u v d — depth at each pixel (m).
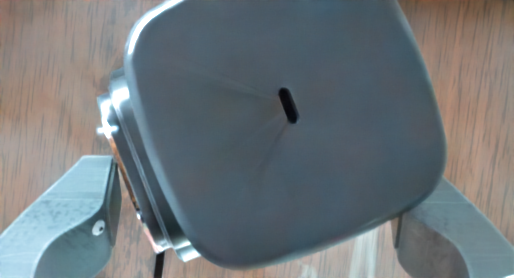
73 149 0.504
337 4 0.224
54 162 0.505
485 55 0.495
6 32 0.501
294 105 0.223
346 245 0.505
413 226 0.250
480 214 0.248
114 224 0.264
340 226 0.222
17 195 0.507
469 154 0.499
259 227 0.220
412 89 0.224
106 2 0.498
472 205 0.251
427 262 0.252
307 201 0.221
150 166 0.237
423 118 0.224
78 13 0.499
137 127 0.237
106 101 0.243
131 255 0.508
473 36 0.495
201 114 0.220
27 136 0.505
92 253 0.256
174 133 0.219
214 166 0.220
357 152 0.223
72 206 0.251
